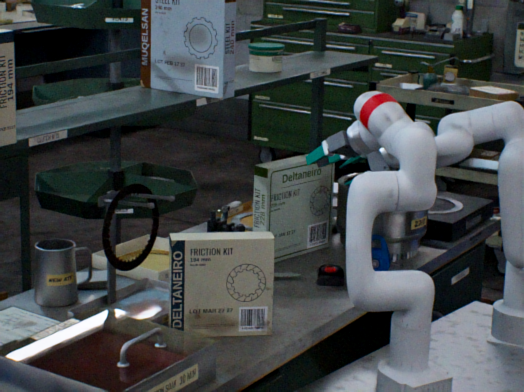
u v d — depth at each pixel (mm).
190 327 2405
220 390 2190
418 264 2925
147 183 5126
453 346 2670
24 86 8446
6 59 2146
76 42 8340
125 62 8373
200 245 2362
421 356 2312
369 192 2238
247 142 8410
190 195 5056
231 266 2385
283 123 7495
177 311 2391
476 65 7067
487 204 3296
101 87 5065
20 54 8288
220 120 8549
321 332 2507
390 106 2352
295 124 7447
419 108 6943
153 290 2673
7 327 2428
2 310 2524
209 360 2191
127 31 8336
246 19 8244
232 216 3296
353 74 7143
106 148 8095
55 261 2540
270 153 7678
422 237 3153
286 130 7494
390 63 6989
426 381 2294
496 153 5934
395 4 7263
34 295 2588
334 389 2424
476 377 2504
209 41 2700
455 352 2636
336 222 3018
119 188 5138
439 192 3407
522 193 2515
